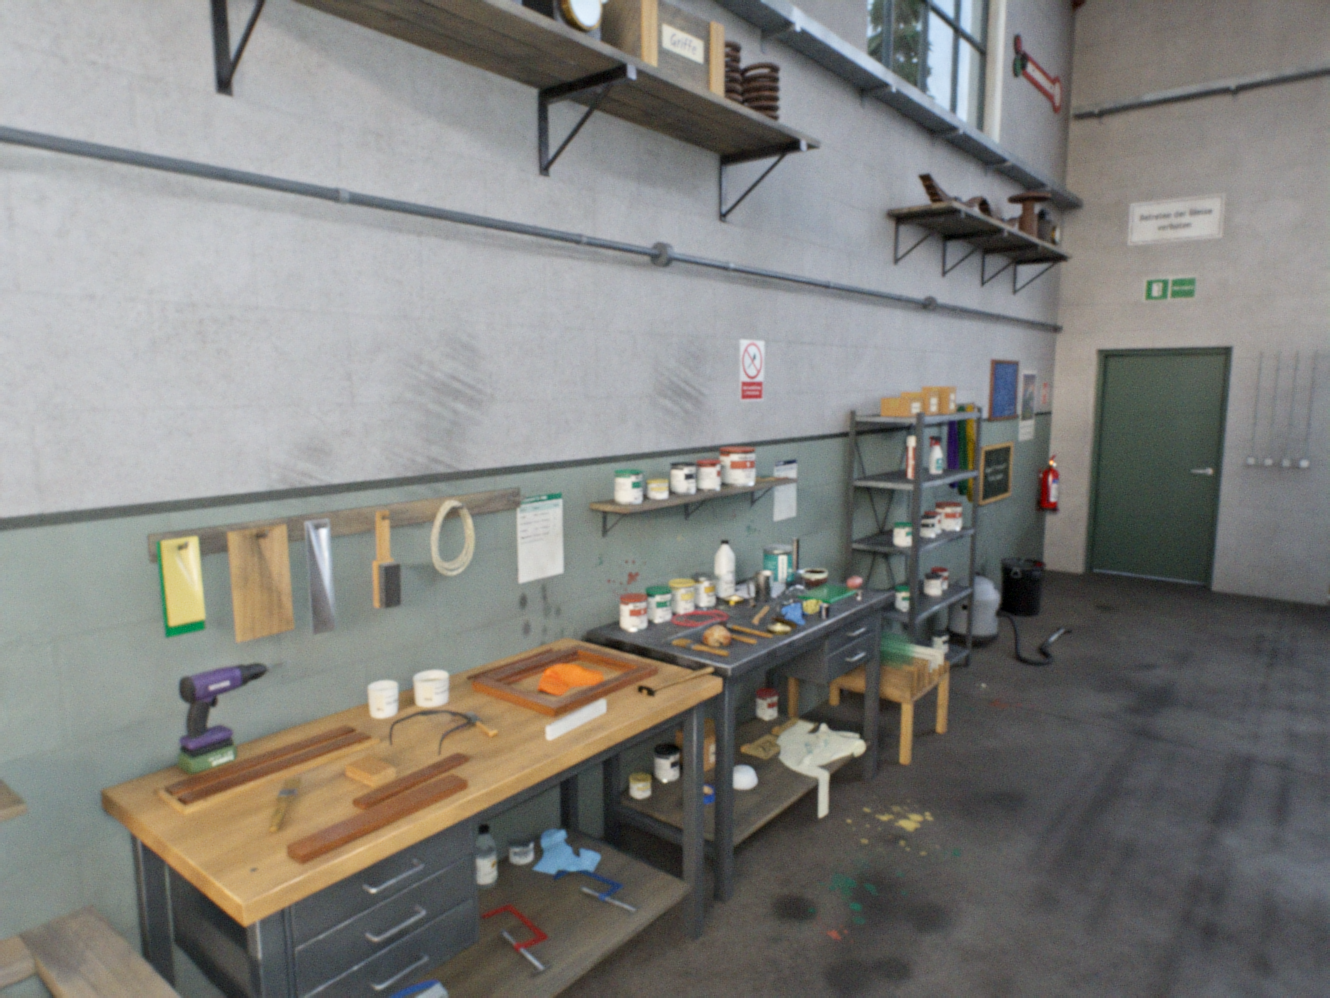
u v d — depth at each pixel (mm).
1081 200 7591
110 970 1496
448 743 2206
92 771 1961
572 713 2317
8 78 1735
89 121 1850
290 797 1885
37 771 1876
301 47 2198
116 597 1969
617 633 3166
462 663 2779
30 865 1881
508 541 2889
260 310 2172
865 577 5130
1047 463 8075
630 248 3130
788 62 3994
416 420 2564
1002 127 6336
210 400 2095
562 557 3094
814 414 4472
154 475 2011
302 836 1755
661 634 3153
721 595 3694
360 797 1887
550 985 2286
